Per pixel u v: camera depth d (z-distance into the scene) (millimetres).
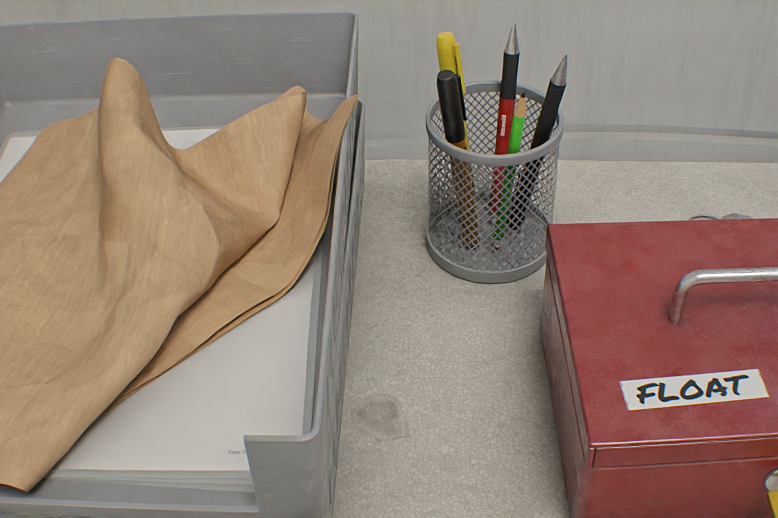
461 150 619
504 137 677
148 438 500
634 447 484
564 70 618
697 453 489
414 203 741
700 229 591
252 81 711
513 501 556
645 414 494
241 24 685
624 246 582
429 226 707
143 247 536
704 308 545
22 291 564
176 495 479
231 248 567
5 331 546
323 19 682
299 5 803
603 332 534
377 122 873
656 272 566
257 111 629
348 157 604
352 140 655
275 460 434
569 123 868
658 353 523
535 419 597
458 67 638
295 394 519
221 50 697
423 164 774
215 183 626
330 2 801
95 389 493
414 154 893
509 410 603
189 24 685
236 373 530
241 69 705
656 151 882
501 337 645
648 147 880
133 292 527
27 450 472
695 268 568
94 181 611
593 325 538
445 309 664
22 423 484
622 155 887
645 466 495
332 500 540
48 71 707
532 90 665
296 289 574
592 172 764
